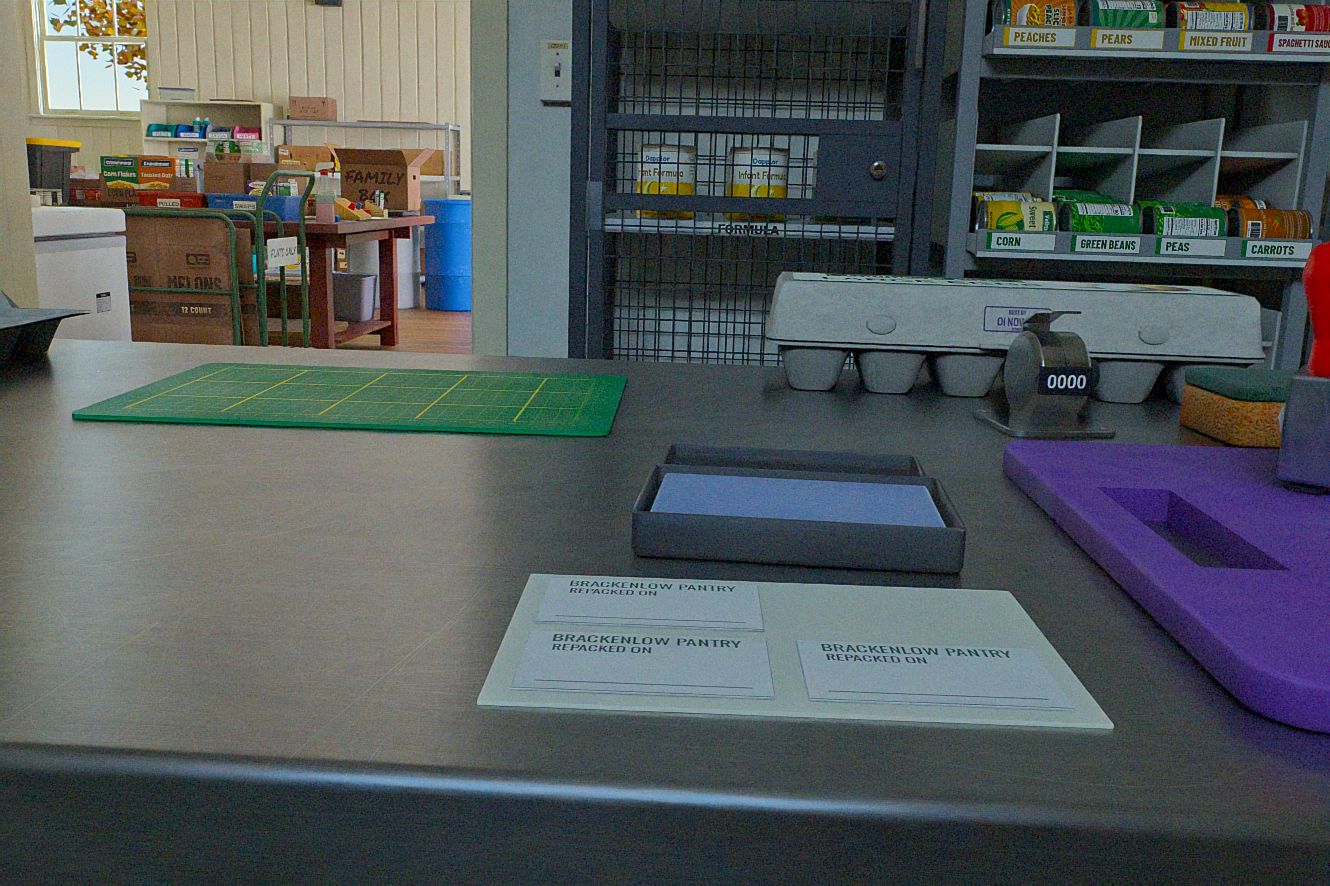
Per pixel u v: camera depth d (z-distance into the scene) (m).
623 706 0.281
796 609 0.349
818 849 0.246
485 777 0.250
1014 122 2.310
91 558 0.380
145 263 5.069
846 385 0.768
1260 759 0.266
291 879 0.255
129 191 6.203
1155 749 0.270
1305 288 0.464
